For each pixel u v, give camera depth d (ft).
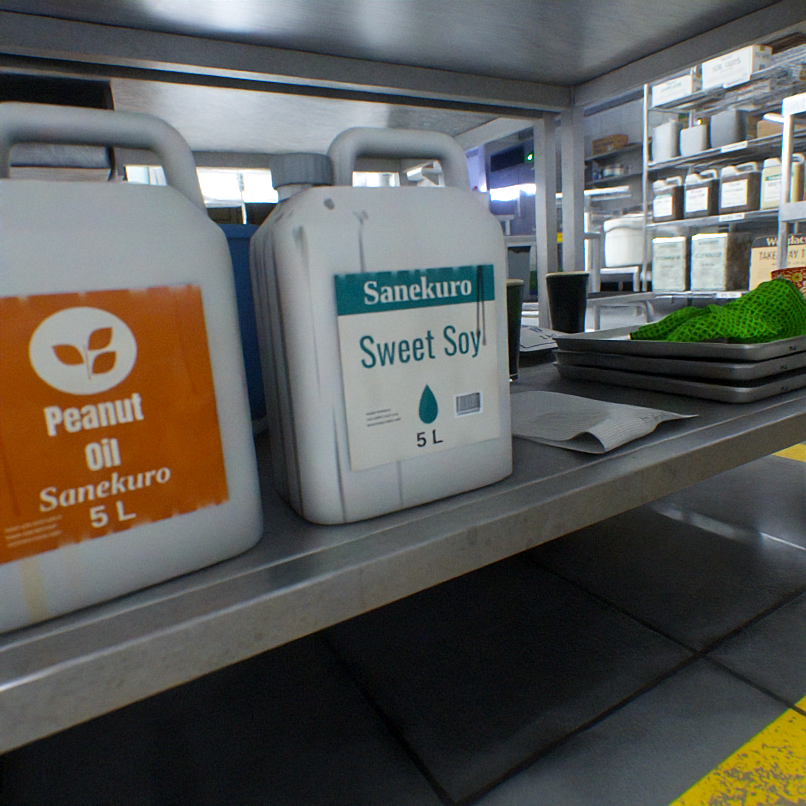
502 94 4.008
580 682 1.785
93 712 0.934
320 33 3.064
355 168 6.316
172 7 2.668
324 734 1.650
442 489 1.437
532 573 2.436
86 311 0.995
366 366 1.290
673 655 1.877
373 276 1.270
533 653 1.934
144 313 1.048
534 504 1.392
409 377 1.347
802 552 2.453
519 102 4.098
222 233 1.170
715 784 1.411
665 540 2.639
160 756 1.612
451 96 3.841
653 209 12.237
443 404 1.403
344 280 1.239
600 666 1.849
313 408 1.280
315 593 1.115
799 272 2.633
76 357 0.995
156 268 1.054
